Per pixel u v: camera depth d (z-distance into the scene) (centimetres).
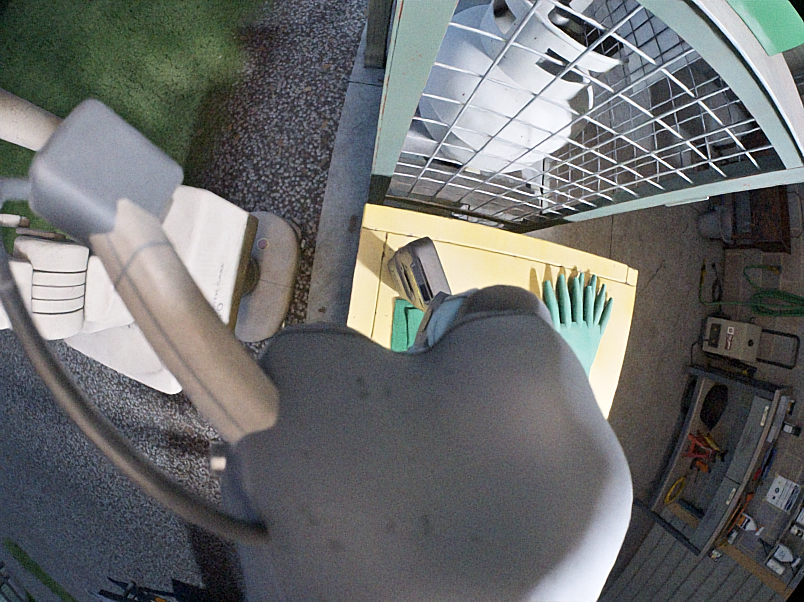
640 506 161.7
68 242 23.5
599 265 49.3
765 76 5.4
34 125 14.9
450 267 46.4
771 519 59.0
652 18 27.2
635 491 169.3
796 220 84.8
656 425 164.0
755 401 93.5
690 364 164.0
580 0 26.4
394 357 5.6
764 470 82.1
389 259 45.4
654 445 166.2
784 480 63.5
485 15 30.9
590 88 37.4
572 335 45.6
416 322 46.0
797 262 87.2
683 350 161.3
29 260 18.1
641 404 159.2
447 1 13.2
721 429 141.1
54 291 21.4
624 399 156.4
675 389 163.6
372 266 45.2
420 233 45.5
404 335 46.3
